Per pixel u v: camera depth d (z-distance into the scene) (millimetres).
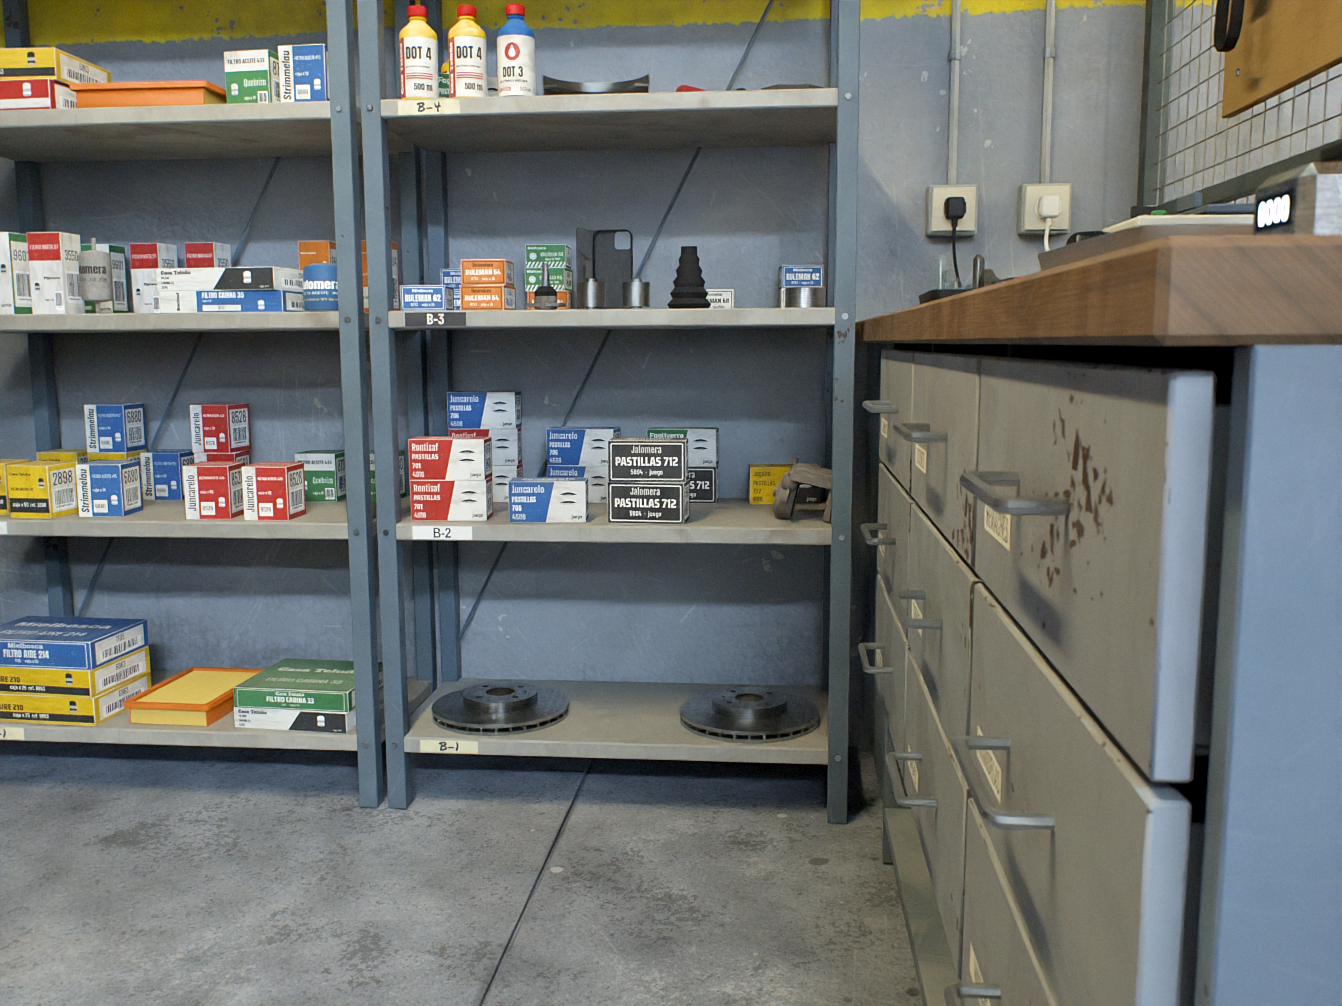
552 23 2376
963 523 988
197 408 2423
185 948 1688
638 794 2259
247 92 2087
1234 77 1745
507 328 2206
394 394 2103
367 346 2504
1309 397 432
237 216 2492
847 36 1928
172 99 2080
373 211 2041
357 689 2165
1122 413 529
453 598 2505
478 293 2085
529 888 1871
